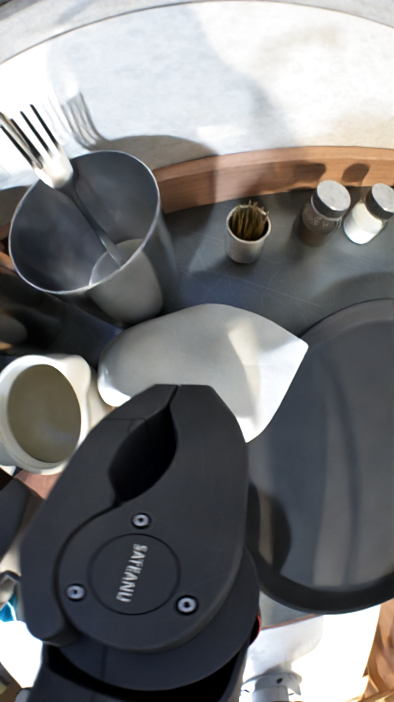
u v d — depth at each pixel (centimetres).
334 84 14.7
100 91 14.2
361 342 25.7
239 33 10.6
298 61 12.8
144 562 6.2
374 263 27.5
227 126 20.2
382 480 24.2
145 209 23.0
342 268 27.8
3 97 11.5
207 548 6.4
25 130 15.3
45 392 28.3
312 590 23.7
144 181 18.1
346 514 24.3
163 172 24.1
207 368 23.6
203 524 7.1
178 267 26.5
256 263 28.7
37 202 17.8
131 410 12.3
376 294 27.3
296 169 24.7
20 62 9.4
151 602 5.2
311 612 21.7
